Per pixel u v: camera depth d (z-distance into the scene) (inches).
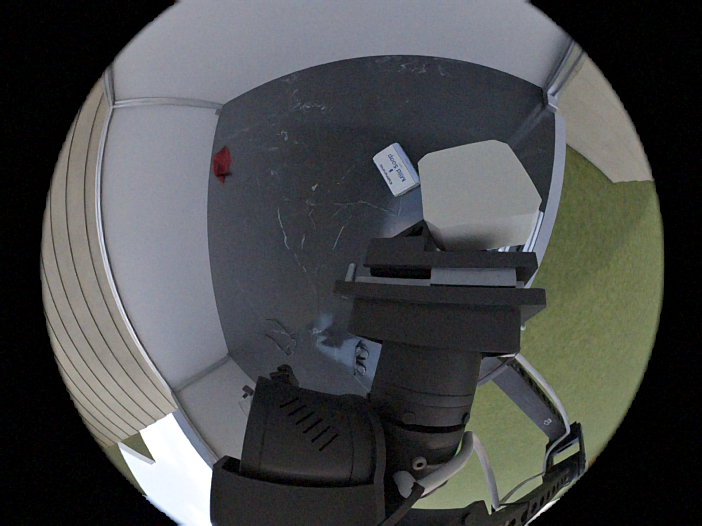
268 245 23.91
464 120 10.27
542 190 8.70
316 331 23.47
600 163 10.88
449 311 2.83
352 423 2.08
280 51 10.57
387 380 2.97
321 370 25.59
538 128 7.19
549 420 4.04
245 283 29.80
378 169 13.51
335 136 15.68
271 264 24.54
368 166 15.09
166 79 7.89
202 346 40.14
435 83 10.11
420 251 3.45
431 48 7.97
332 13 5.43
